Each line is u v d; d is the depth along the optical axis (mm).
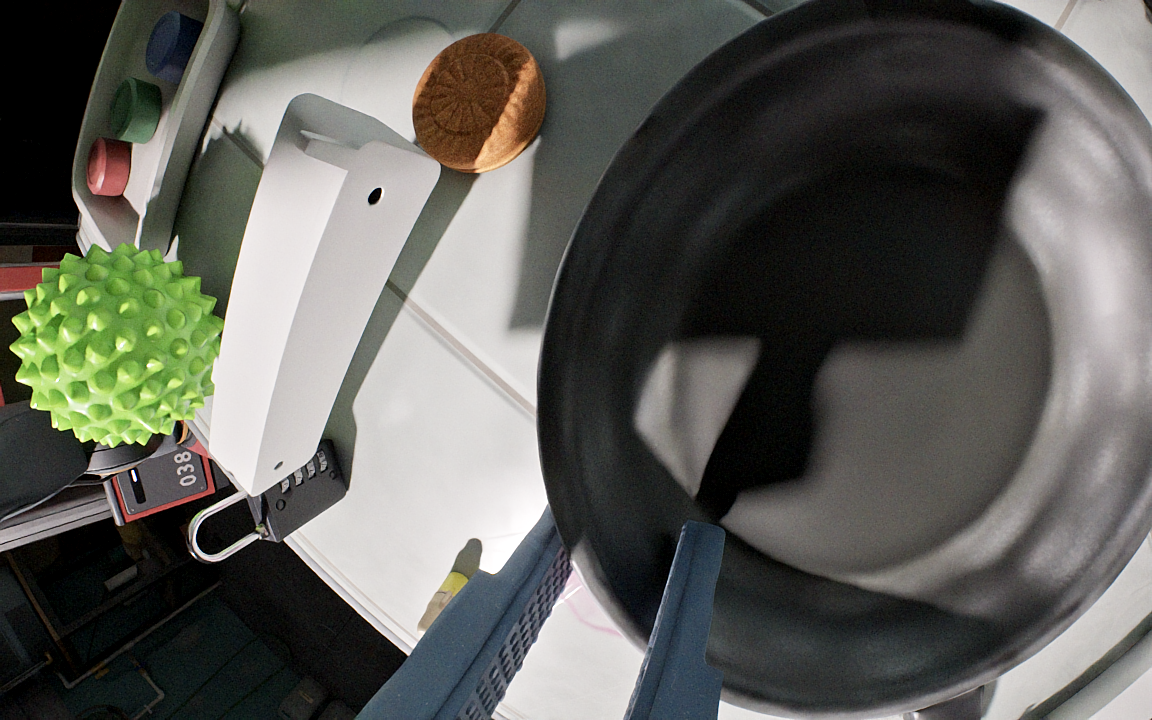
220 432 98
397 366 137
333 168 62
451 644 68
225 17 107
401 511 153
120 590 1402
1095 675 95
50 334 77
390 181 74
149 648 1329
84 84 1285
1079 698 95
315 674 1730
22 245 610
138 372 100
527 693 164
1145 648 78
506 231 117
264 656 1755
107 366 91
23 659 668
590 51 99
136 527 1369
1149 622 83
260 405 89
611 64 99
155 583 1260
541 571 85
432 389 136
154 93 131
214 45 110
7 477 188
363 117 72
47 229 676
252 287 76
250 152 133
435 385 135
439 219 121
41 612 786
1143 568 82
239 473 103
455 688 61
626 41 97
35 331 76
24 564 829
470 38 95
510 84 95
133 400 101
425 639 68
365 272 90
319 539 171
